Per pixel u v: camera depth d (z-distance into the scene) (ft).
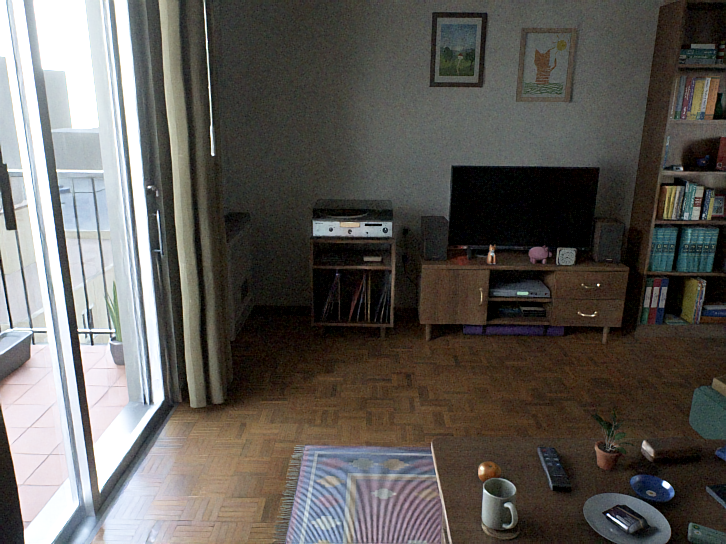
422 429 8.719
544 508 4.976
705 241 11.643
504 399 9.610
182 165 8.055
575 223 11.627
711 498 5.121
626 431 8.719
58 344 6.210
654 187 11.362
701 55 10.808
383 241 11.229
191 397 9.040
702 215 11.587
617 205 12.374
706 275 11.750
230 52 11.688
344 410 9.225
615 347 11.663
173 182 8.164
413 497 7.206
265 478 7.568
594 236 11.706
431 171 12.257
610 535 4.632
